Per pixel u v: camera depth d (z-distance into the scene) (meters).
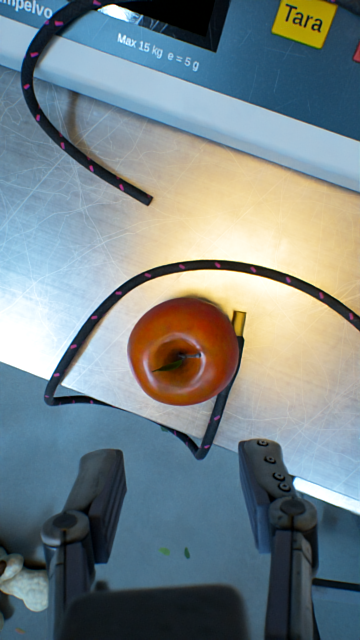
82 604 0.064
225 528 1.276
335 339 0.314
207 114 0.261
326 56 0.235
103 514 0.137
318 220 0.307
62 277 0.325
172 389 0.270
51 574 0.119
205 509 1.276
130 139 0.312
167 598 0.064
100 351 0.328
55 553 0.122
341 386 0.316
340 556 1.256
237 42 0.241
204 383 0.269
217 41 0.242
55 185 0.320
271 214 0.309
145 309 0.323
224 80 0.250
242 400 0.323
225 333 0.272
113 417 1.273
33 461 1.305
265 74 0.245
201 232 0.314
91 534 0.136
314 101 0.246
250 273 0.309
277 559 0.113
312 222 0.308
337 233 0.307
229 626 0.060
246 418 0.324
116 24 0.249
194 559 1.292
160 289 0.320
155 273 0.313
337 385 0.316
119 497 0.157
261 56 0.241
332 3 0.223
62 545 0.125
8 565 1.186
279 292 0.314
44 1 0.252
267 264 0.313
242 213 0.311
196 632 0.059
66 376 0.332
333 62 0.236
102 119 0.313
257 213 0.310
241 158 0.307
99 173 0.310
